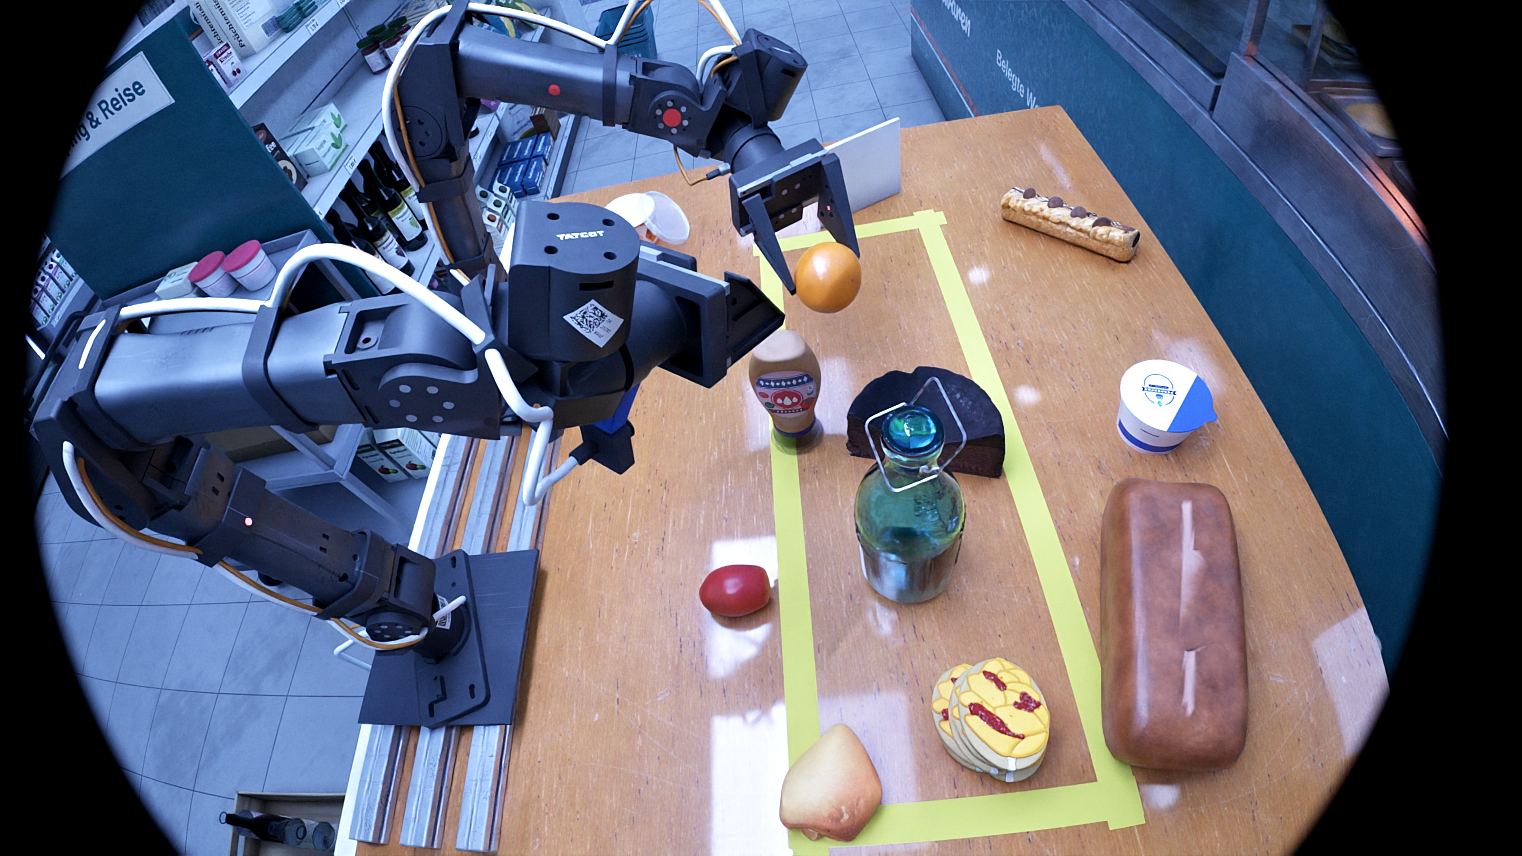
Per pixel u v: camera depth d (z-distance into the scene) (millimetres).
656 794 554
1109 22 1184
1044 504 644
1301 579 535
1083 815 472
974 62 2110
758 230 586
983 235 906
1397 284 611
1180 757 424
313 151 1468
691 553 695
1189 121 991
